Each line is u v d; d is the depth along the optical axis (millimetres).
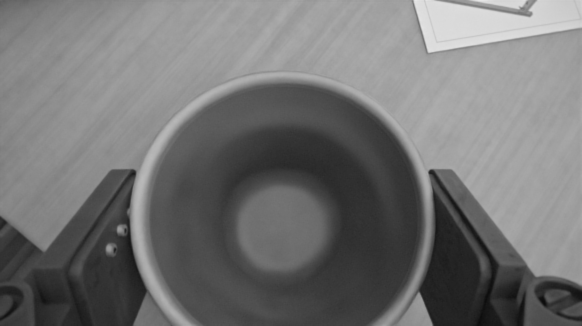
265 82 104
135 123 163
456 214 90
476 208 90
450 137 168
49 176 157
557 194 165
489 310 77
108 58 168
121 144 161
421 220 99
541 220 163
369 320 96
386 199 116
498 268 73
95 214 85
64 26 169
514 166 167
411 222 103
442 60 175
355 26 176
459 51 176
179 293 97
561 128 171
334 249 147
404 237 105
